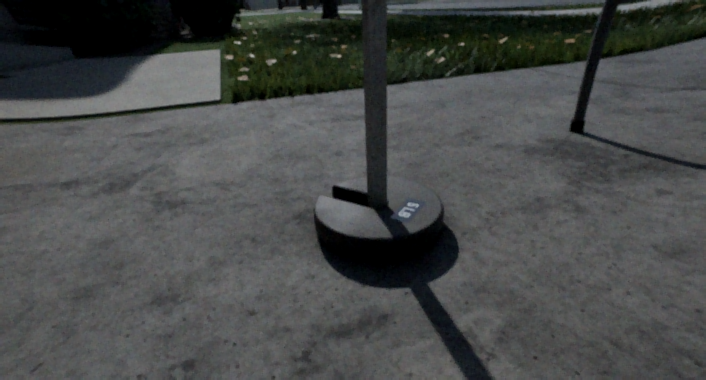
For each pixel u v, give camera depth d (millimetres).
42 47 2981
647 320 422
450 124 1084
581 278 479
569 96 1298
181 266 544
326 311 449
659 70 1545
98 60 3017
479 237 570
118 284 516
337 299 466
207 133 1126
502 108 1206
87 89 1854
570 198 663
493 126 1046
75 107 1497
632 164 777
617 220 594
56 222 683
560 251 530
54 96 1702
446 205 663
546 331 407
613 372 368
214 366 389
